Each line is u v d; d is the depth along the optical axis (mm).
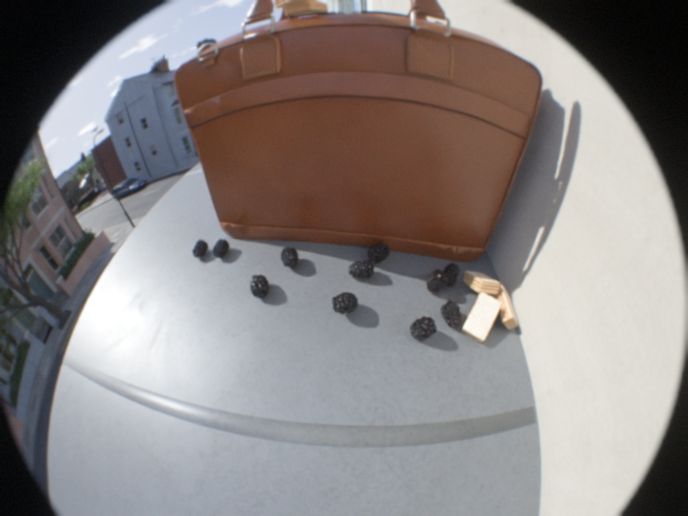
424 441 177
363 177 227
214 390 205
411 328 230
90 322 248
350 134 189
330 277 283
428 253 298
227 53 112
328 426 188
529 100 104
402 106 155
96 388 188
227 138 198
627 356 71
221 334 241
